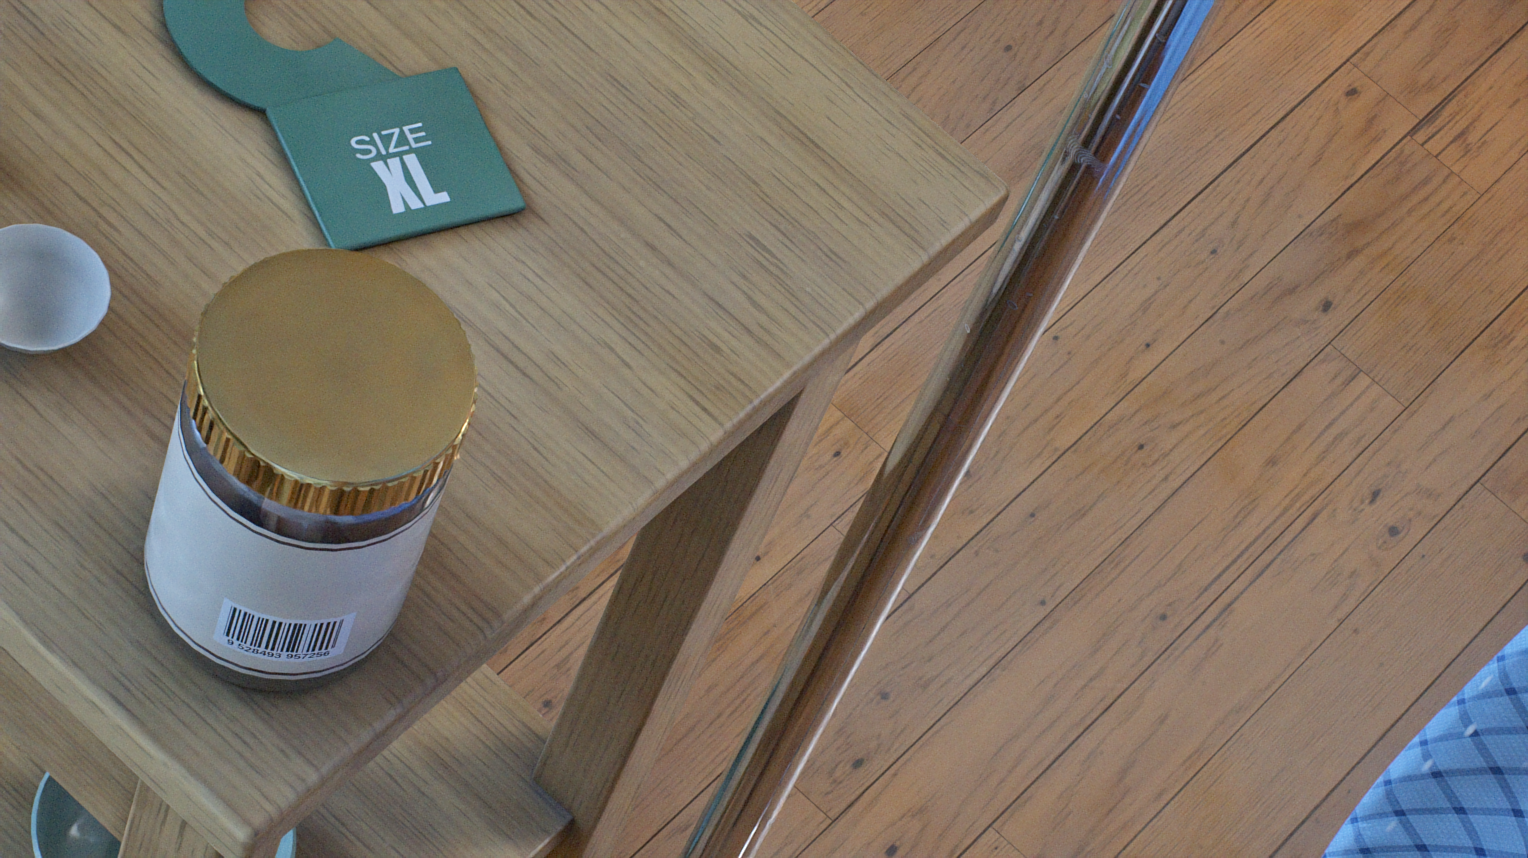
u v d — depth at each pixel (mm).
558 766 1750
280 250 1331
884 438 2157
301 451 1141
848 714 2057
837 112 1425
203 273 1319
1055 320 2231
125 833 1315
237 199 1338
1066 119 1101
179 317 1307
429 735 1770
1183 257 2279
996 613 2114
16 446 1265
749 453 1523
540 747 1781
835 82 1432
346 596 1195
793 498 2121
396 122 1367
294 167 1347
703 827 1433
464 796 1758
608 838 1804
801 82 1428
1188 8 1045
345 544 1168
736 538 1570
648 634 1642
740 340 1360
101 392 1284
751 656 2061
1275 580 2173
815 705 1345
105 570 1249
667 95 1409
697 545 1582
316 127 1357
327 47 1378
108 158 1334
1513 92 2416
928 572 2117
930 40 2319
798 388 1373
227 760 1224
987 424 1210
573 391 1331
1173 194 2303
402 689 1253
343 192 1345
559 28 1413
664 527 1590
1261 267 2290
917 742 2058
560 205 1371
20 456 1263
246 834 1213
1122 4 1064
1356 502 2216
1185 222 2294
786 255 1385
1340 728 2131
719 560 1579
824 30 1445
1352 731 2132
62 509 1257
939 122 2287
